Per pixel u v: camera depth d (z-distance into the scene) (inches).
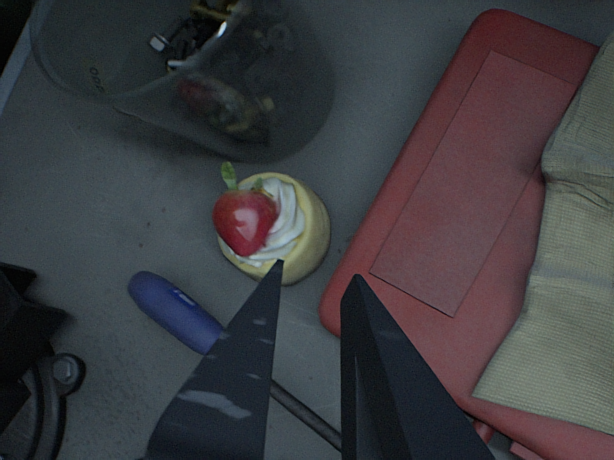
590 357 14.97
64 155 24.12
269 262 19.40
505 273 16.29
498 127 16.38
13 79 25.31
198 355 21.82
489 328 16.39
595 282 14.67
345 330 6.58
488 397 16.15
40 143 24.57
